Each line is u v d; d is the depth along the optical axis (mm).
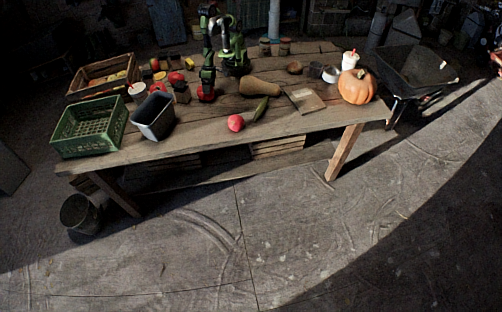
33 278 1211
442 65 1772
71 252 1379
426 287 1183
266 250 1436
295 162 1587
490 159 1789
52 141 853
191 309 1208
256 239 1483
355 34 3263
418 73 1957
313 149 1652
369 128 2067
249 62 1291
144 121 982
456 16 3680
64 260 1335
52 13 2408
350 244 1430
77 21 2660
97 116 1097
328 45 1520
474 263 1207
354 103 1109
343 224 1521
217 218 1578
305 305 1213
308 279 1310
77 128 1076
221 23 739
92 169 947
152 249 1436
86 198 1448
